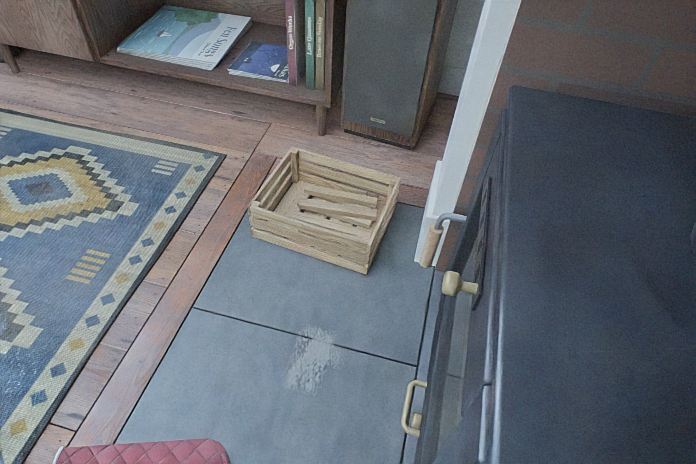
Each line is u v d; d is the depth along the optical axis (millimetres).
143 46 1424
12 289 1013
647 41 645
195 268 1084
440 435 588
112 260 1078
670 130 504
